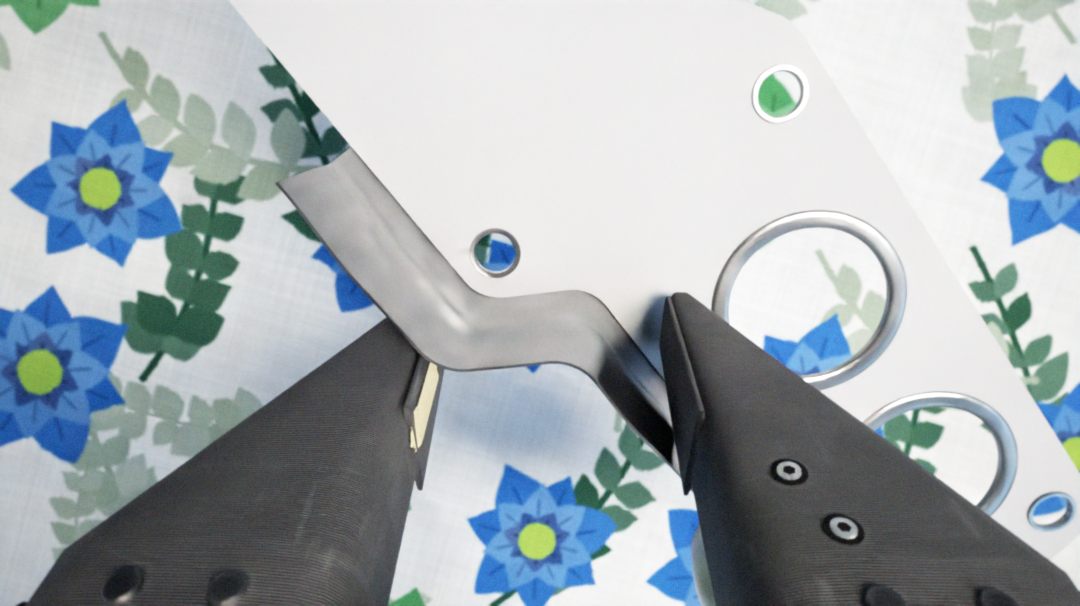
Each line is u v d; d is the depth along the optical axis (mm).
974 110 332
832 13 329
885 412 151
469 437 340
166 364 337
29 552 342
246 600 76
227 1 326
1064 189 335
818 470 92
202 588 78
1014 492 157
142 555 81
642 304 146
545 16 129
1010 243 336
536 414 340
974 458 343
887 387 150
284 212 333
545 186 139
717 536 96
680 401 120
